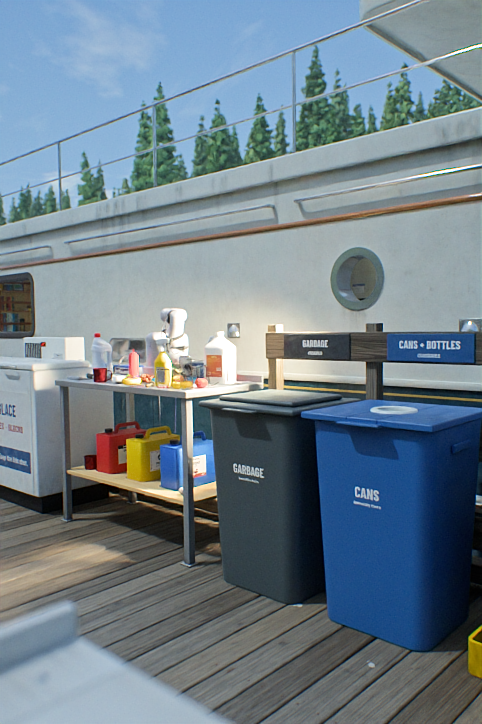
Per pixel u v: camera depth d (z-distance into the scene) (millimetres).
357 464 2378
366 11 3451
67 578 3009
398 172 3305
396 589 2314
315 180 3665
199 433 3534
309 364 3764
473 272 3064
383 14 3366
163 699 498
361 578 2415
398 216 3319
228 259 4170
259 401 2755
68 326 5519
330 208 3605
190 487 3129
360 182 3463
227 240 4167
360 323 3510
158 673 2179
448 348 2641
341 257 3565
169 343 3549
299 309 3793
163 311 3599
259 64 3967
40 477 4008
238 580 2876
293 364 3846
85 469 3900
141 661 2253
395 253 3342
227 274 4183
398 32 3750
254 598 2767
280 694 2039
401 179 3230
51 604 2730
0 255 6173
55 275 5618
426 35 3794
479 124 2958
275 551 2704
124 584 2932
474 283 3063
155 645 2364
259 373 4018
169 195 4459
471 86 4622
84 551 3371
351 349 2972
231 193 4120
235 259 4127
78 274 5371
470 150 3042
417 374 3292
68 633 595
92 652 572
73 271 5421
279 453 2636
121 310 4989
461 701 1987
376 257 3413
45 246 5608
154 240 4671
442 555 2309
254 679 2129
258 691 2058
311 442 2678
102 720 472
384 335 2849
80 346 4577
